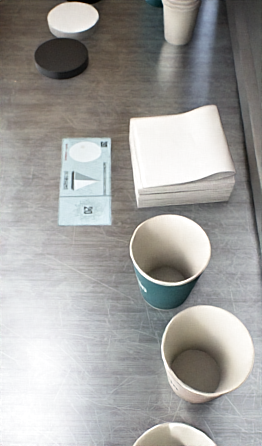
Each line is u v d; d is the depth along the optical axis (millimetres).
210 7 761
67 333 467
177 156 536
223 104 642
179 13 658
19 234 529
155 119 568
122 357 454
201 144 536
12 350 458
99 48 705
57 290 492
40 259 512
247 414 427
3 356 455
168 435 357
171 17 669
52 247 520
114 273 503
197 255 446
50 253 516
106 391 437
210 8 760
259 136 554
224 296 489
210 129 545
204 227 535
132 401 433
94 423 423
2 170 578
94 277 501
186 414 427
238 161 588
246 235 530
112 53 698
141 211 547
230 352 409
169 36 702
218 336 414
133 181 571
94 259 512
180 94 652
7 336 465
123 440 415
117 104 641
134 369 448
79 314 478
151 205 548
